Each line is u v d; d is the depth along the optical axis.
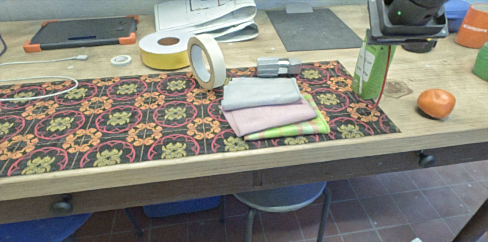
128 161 0.451
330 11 1.000
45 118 0.533
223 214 1.173
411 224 1.214
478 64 0.655
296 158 0.492
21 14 0.921
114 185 0.461
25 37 0.819
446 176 1.418
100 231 1.180
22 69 0.677
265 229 1.192
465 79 0.656
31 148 0.472
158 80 0.639
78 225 0.716
